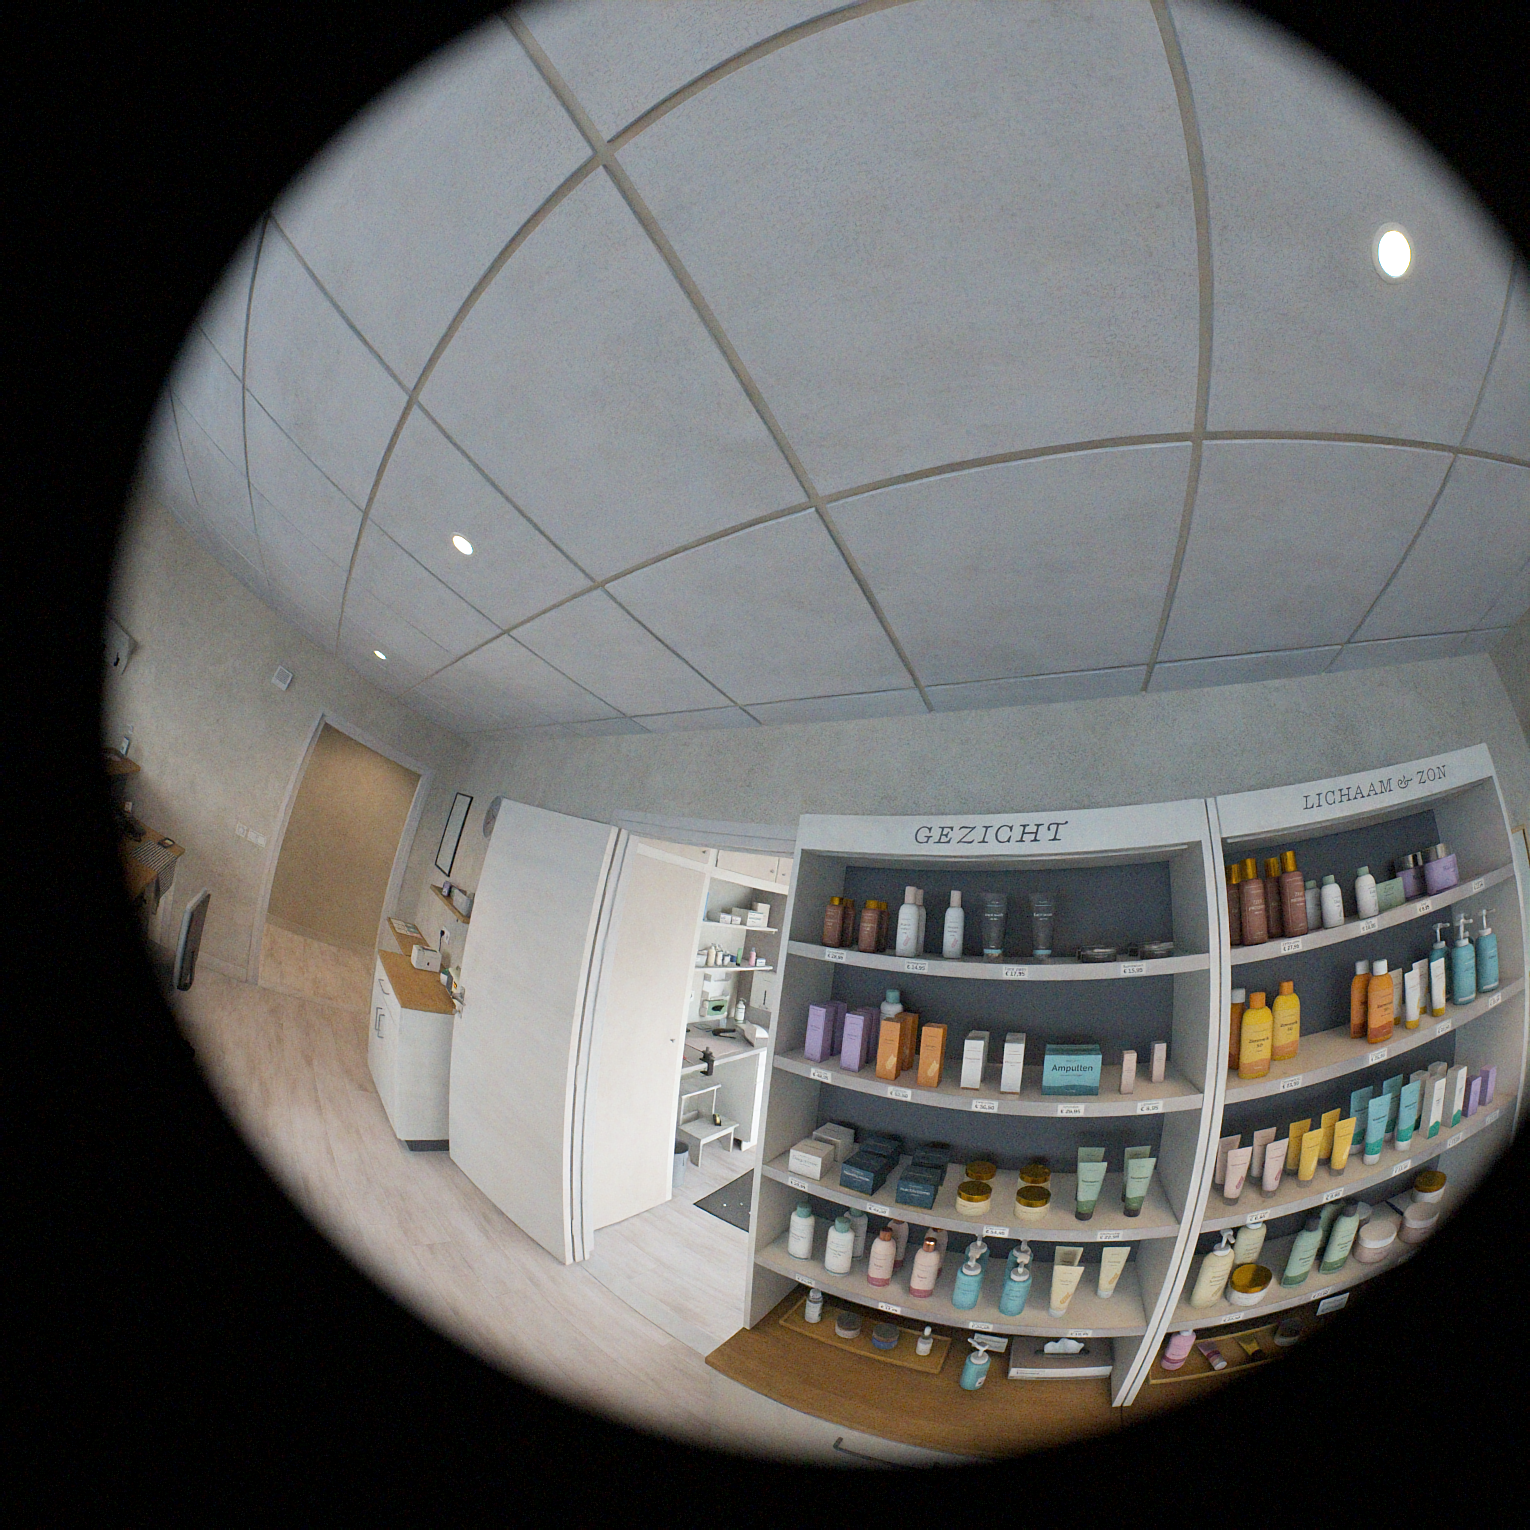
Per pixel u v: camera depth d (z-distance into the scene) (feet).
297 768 4.090
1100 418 1.587
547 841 4.939
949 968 2.247
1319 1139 0.811
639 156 0.667
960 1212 1.388
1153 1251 0.901
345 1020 3.215
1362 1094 0.882
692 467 2.044
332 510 1.898
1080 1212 1.189
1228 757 2.950
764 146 0.720
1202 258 0.849
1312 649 2.599
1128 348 1.270
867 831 2.866
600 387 1.577
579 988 3.776
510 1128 2.646
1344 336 0.793
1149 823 2.215
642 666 4.030
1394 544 1.518
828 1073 2.085
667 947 5.756
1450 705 1.947
